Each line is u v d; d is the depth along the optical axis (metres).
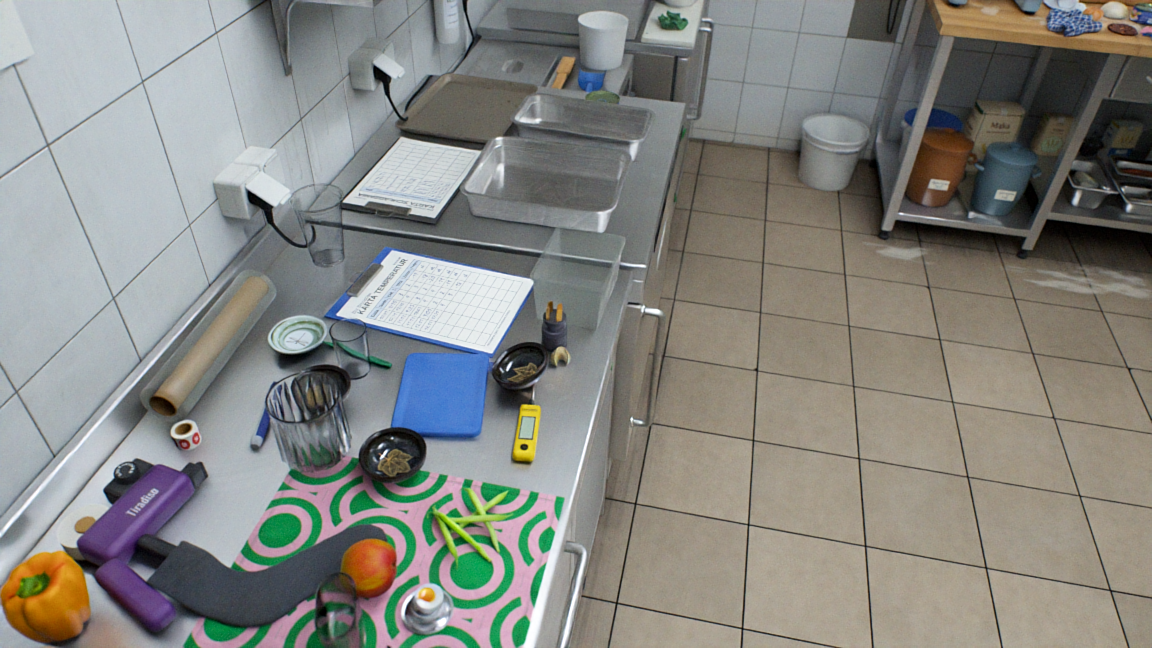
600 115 1.972
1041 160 3.312
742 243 3.180
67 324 1.096
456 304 1.449
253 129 1.467
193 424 1.183
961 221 3.103
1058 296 2.965
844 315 2.850
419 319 1.415
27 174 0.993
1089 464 2.345
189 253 1.338
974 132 3.278
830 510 2.201
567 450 1.198
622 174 1.696
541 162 1.824
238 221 1.466
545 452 1.194
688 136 3.608
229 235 1.445
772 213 3.354
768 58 3.542
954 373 2.633
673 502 2.211
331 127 1.762
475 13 2.604
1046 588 2.027
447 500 1.122
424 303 1.449
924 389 2.572
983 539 2.137
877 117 3.603
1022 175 3.007
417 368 1.313
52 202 1.038
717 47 3.559
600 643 1.892
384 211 1.674
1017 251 3.185
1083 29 2.584
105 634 0.958
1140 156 3.365
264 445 1.191
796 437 2.403
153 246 1.247
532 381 1.249
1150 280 3.057
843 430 2.429
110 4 1.082
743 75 3.614
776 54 3.523
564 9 2.540
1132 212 2.994
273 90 1.512
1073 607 1.987
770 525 2.159
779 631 1.925
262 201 1.398
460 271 1.524
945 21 2.653
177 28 1.223
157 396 1.186
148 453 1.174
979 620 1.956
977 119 3.254
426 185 1.762
